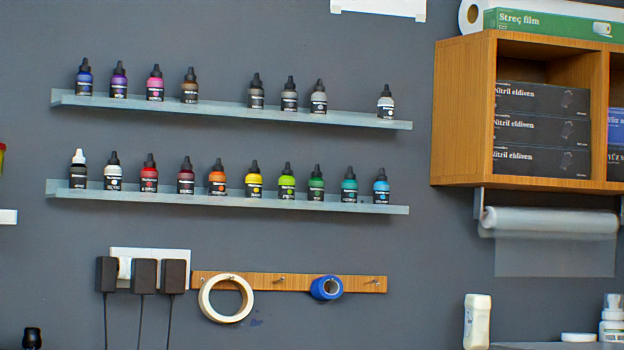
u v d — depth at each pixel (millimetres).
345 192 2613
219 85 2574
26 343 2326
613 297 2817
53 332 2432
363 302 2680
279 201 2556
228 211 2573
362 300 2679
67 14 2460
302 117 2640
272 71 2618
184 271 2488
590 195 2904
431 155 2745
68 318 2444
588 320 2893
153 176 2448
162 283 2482
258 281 2580
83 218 2461
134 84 2507
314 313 2637
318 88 2598
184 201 2539
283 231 2617
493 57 2572
